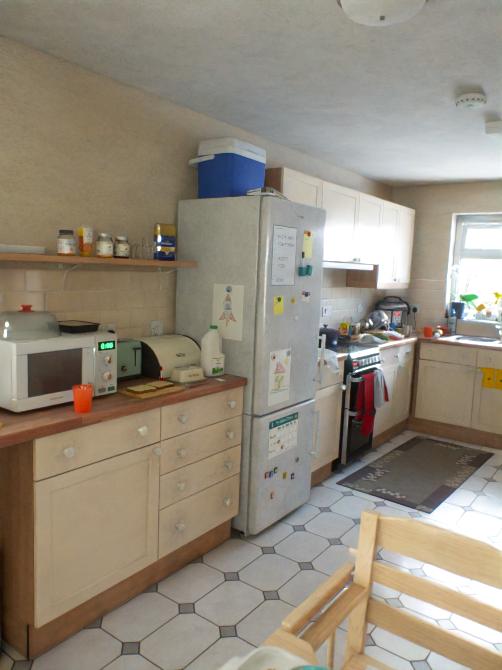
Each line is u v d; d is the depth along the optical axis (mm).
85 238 2403
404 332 4848
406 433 4976
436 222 5304
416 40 2052
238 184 2982
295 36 2061
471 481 3874
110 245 2500
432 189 5303
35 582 1905
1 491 1998
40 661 1970
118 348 2517
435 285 5347
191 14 1915
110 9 1902
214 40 2127
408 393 4905
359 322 4818
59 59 2385
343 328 4608
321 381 3186
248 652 2060
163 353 2703
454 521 3231
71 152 2483
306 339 3103
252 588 2472
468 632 2228
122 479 2185
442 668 2018
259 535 2965
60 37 2159
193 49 2224
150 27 2034
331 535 2998
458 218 5319
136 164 2800
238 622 2235
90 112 2542
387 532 1227
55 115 2398
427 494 3596
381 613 1232
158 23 1997
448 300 5379
